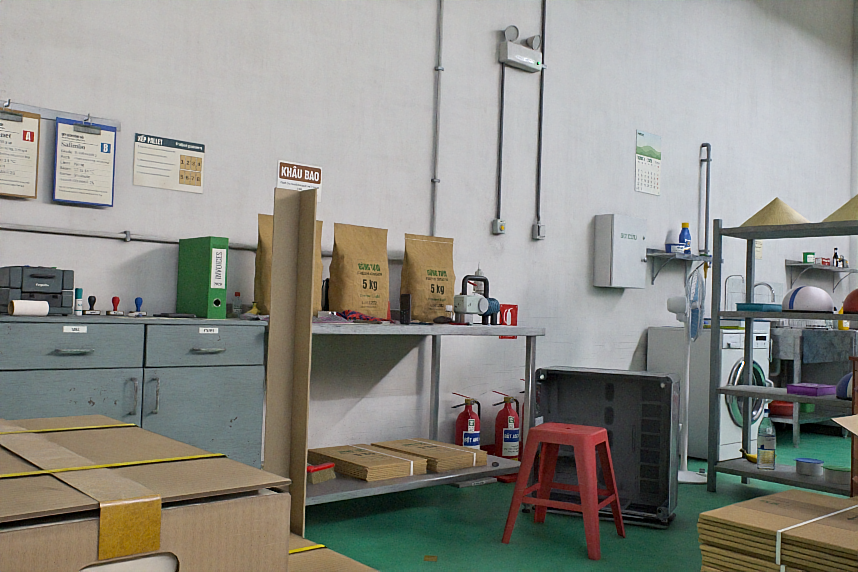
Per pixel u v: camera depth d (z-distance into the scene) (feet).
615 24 17.583
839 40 25.138
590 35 17.013
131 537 2.075
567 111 16.521
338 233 11.676
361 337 13.119
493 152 15.113
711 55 20.183
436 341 13.790
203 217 11.326
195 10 11.247
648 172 18.375
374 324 10.115
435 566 9.440
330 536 10.525
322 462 11.354
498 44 15.198
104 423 3.351
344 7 12.895
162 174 10.927
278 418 4.243
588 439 10.261
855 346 21.230
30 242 9.853
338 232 11.676
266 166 11.978
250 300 11.807
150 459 2.612
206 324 9.093
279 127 12.121
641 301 18.225
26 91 9.823
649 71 18.425
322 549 3.913
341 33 12.858
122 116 10.585
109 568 2.068
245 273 11.753
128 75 10.636
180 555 2.165
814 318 12.829
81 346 8.203
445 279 13.110
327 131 12.685
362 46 13.128
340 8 12.845
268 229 10.859
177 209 11.077
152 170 10.836
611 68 17.491
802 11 23.471
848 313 12.670
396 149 13.592
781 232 13.593
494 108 15.129
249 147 11.794
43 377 7.969
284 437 4.266
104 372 8.356
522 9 15.633
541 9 15.995
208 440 9.111
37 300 8.617
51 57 10.010
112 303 10.077
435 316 12.978
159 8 10.910
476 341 14.825
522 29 15.633
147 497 2.109
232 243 11.527
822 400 12.681
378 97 13.343
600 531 11.215
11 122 9.598
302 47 12.384
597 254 17.009
